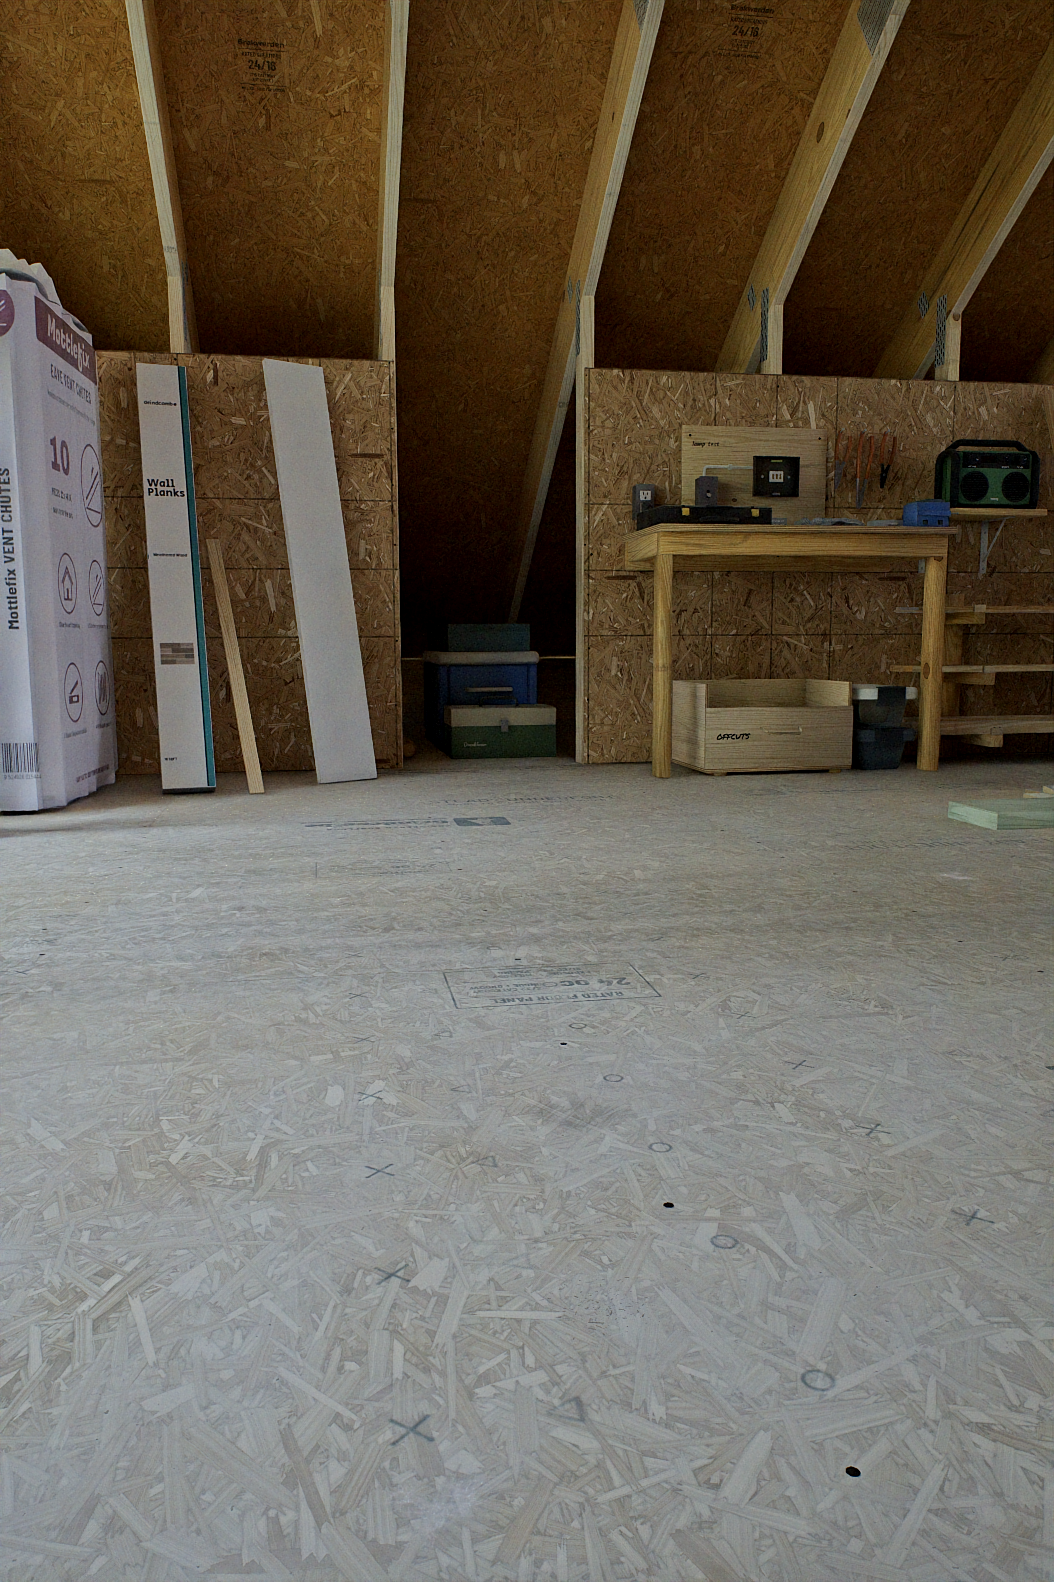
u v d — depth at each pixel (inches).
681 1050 45.39
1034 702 156.59
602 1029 47.87
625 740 147.33
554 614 216.03
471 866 82.11
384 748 142.14
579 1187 34.13
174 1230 31.77
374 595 139.54
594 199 132.50
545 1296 28.50
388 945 61.12
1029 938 61.87
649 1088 41.59
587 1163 35.69
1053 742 157.86
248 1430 23.73
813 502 147.06
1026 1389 24.89
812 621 149.61
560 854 86.48
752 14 120.93
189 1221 32.26
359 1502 21.74
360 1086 41.91
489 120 128.40
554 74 124.50
